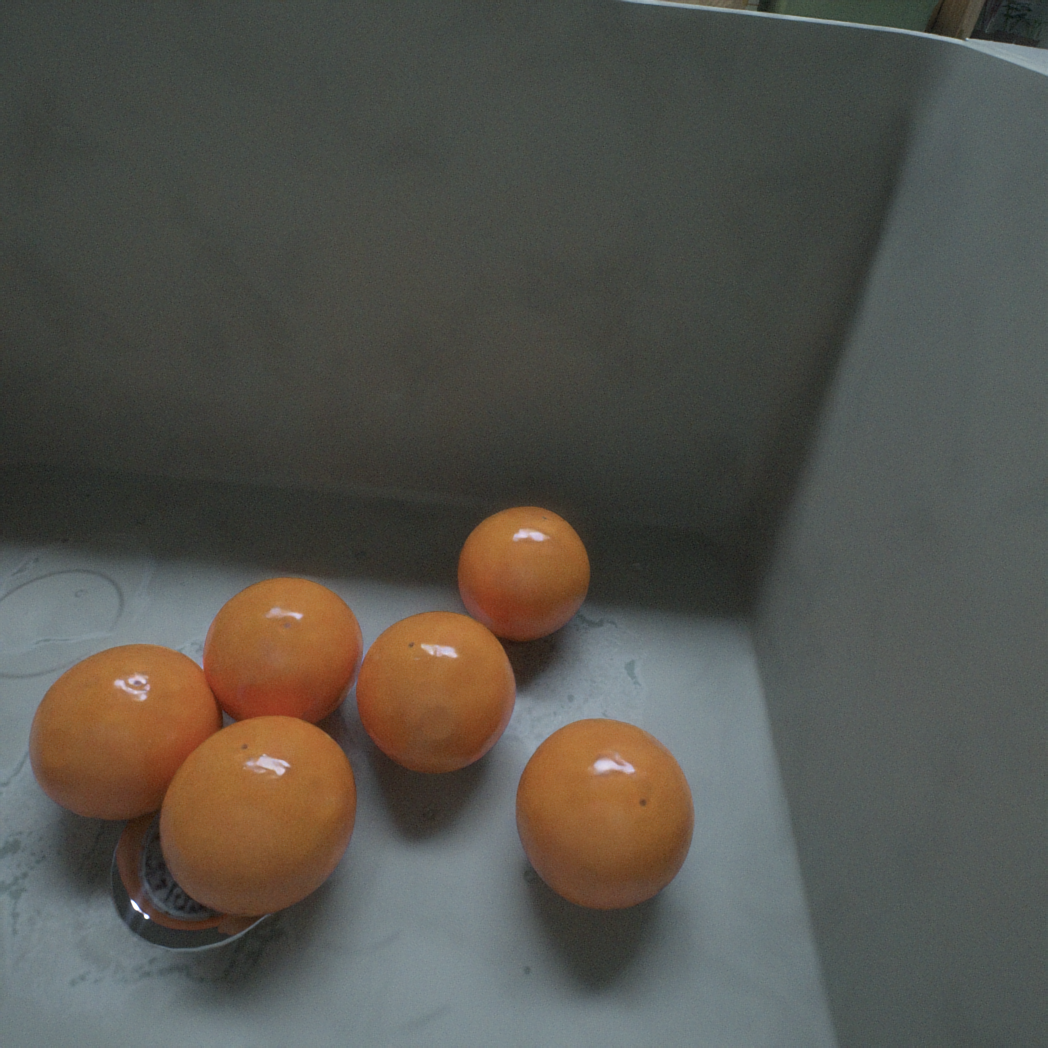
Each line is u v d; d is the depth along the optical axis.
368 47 0.310
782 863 0.317
